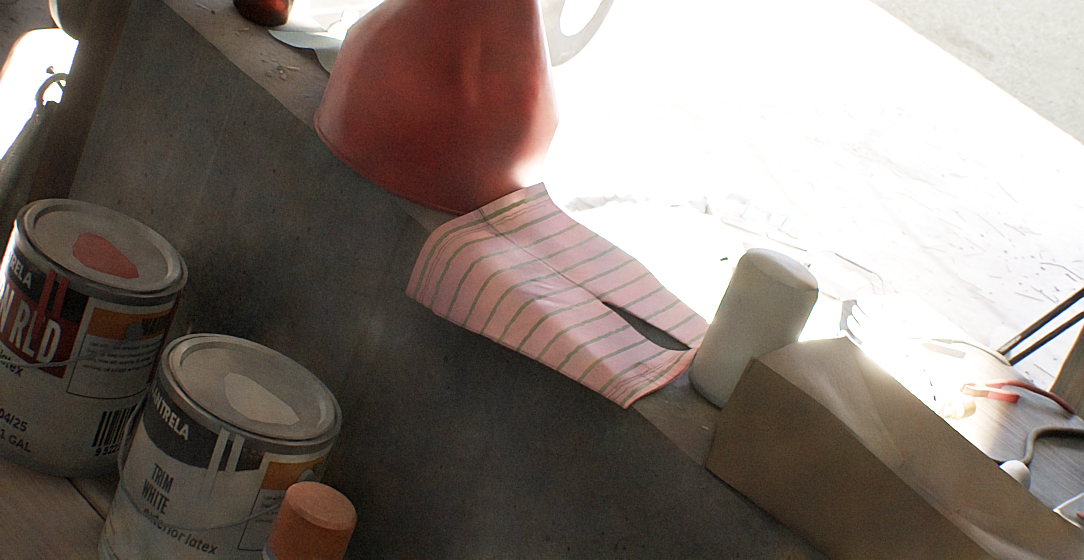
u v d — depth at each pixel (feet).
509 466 6.570
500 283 6.599
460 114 6.783
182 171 7.477
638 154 20.635
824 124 23.951
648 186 19.997
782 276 6.333
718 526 6.086
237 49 7.389
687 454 6.156
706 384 6.453
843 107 24.833
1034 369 19.999
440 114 6.774
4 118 11.648
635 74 22.728
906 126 25.210
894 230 21.793
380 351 6.899
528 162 6.985
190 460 6.427
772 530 5.983
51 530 6.744
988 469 6.309
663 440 6.204
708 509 6.106
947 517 5.729
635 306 6.832
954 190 23.821
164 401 6.473
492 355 6.600
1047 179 25.770
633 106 21.801
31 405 6.909
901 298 11.801
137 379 7.016
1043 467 10.567
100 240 7.048
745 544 6.029
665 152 20.998
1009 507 6.235
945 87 27.513
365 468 6.957
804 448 5.925
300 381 6.803
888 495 5.817
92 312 6.795
